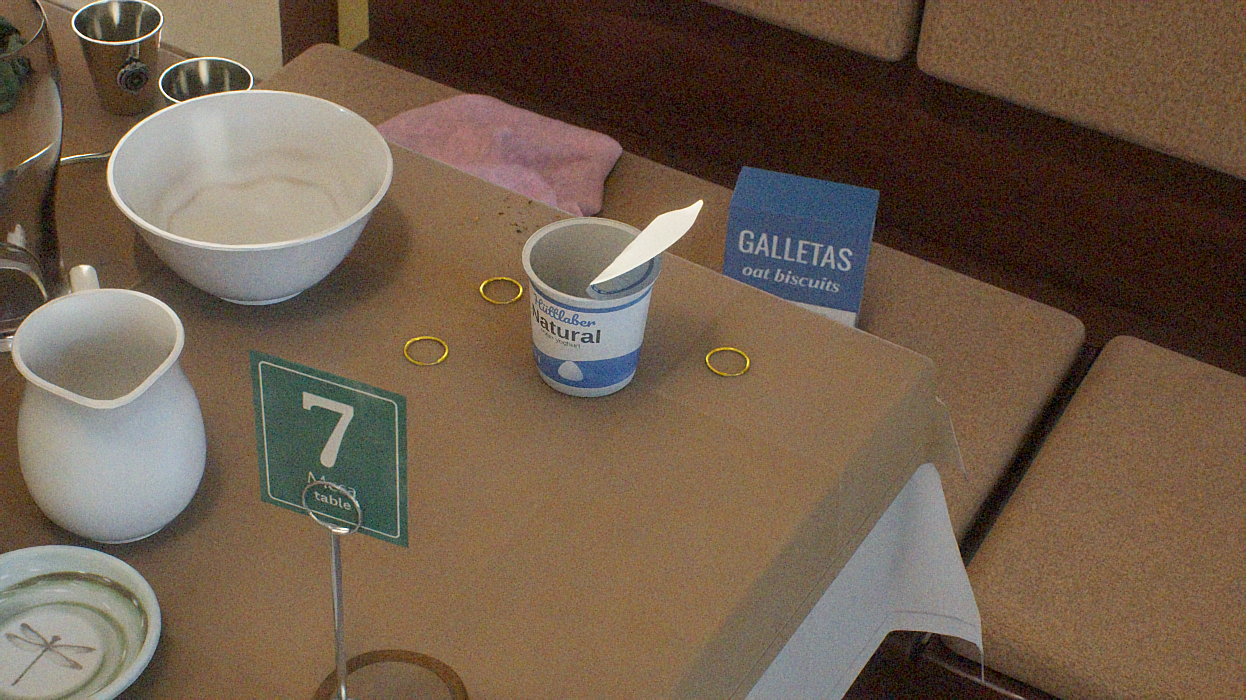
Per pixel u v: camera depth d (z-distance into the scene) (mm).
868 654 1106
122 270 1030
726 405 976
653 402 974
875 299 1529
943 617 1126
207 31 2661
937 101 1599
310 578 871
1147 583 1311
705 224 1592
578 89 1780
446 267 1048
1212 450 1417
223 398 958
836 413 976
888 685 1365
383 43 1868
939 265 1649
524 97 1810
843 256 1412
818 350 1013
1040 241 1622
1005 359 1482
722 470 939
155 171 1022
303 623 850
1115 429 1428
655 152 1753
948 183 1637
